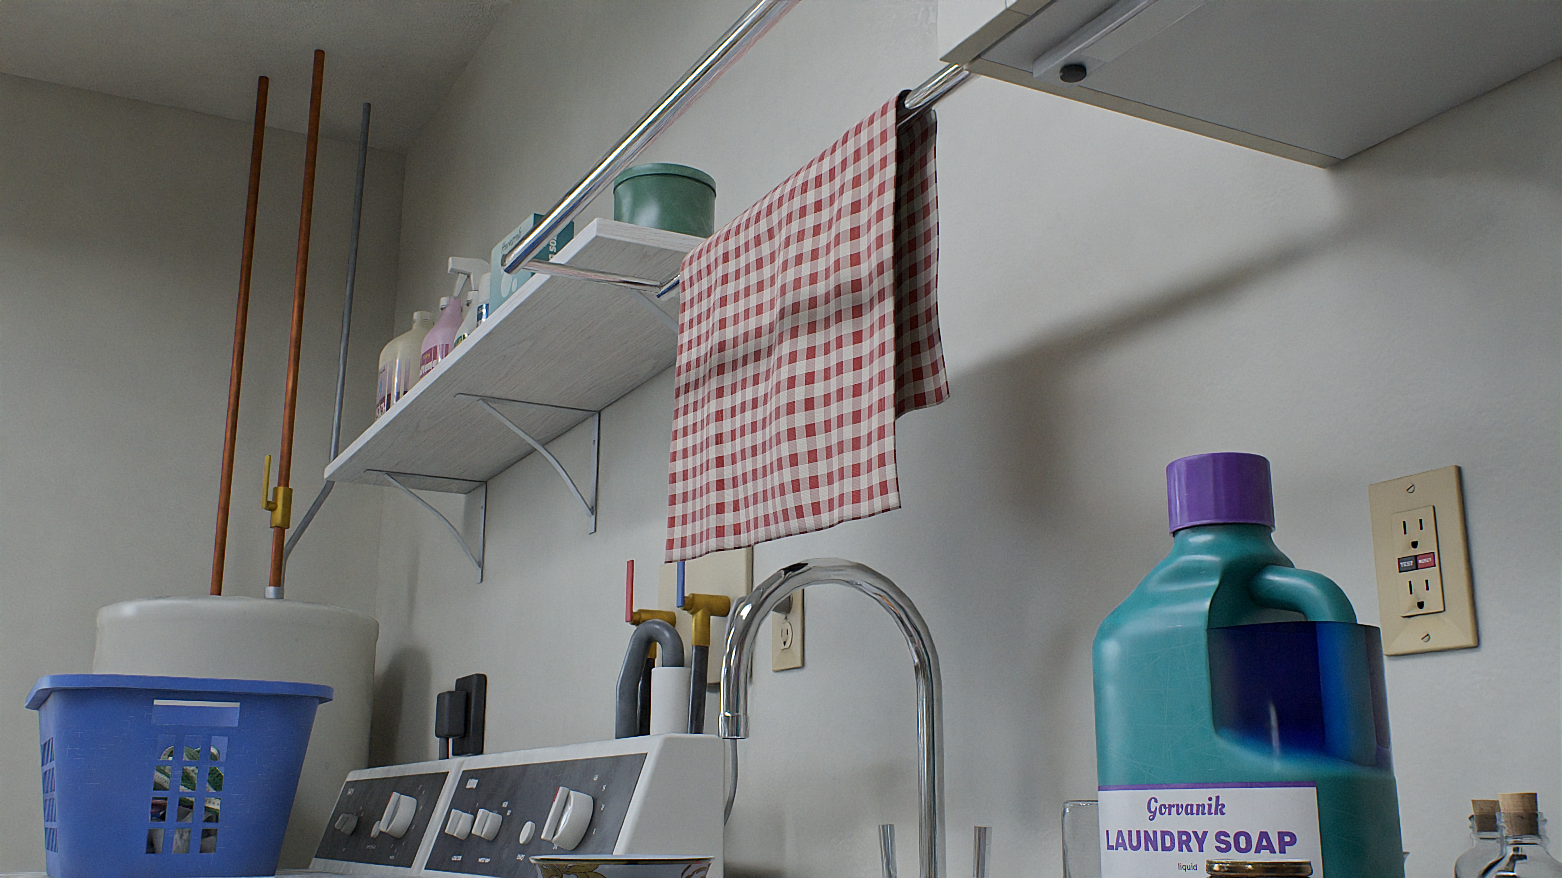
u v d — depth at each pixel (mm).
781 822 1681
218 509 3146
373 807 2449
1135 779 822
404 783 2346
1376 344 1027
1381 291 1028
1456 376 967
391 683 3290
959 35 915
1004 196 1439
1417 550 970
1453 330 973
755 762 1752
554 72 2757
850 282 1236
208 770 2170
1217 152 1187
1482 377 950
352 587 3491
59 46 3256
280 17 3136
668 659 1868
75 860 2021
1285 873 659
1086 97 979
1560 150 920
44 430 3255
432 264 3404
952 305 1497
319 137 3683
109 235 3404
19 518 3196
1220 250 1171
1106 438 1265
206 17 3137
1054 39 906
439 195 3421
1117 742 839
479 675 2682
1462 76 950
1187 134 1220
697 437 1459
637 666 1888
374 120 3597
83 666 3193
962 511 1440
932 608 1466
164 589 3300
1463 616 936
